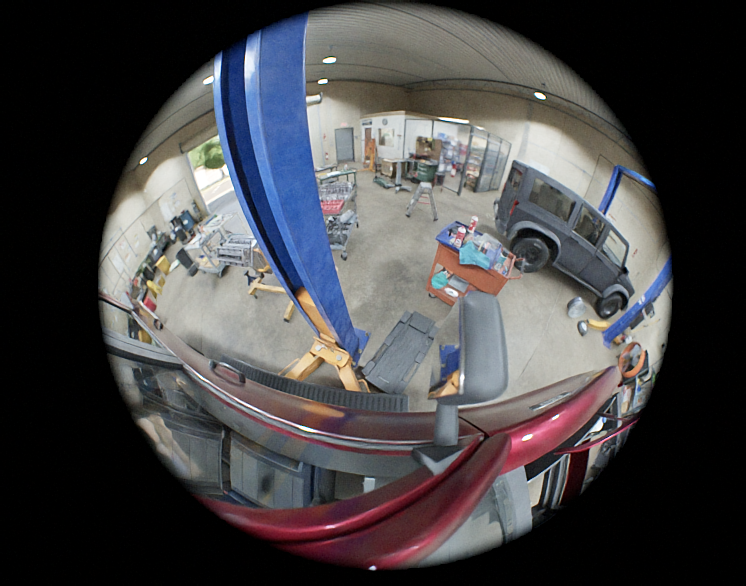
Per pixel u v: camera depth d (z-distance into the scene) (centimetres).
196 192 393.9
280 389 115.2
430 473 15.6
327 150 690.9
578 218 151.9
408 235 327.2
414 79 426.9
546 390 47.5
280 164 38.5
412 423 40.5
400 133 519.6
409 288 244.1
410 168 596.4
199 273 261.1
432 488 12.8
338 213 204.7
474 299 29.0
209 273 260.6
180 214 380.5
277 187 41.6
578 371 137.2
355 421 39.5
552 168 349.4
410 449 26.1
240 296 226.3
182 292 222.0
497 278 139.1
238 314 204.8
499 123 409.4
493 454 17.6
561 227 181.5
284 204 47.4
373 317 213.9
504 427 27.7
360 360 178.7
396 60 241.5
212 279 249.3
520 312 216.6
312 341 189.9
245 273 218.3
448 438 26.1
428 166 465.0
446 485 12.5
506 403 48.7
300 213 56.4
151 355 15.7
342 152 752.4
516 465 17.0
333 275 95.7
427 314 217.5
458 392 20.4
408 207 396.5
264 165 35.4
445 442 25.5
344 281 250.3
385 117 516.5
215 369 46.5
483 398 19.2
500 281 138.2
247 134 36.9
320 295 87.8
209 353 156.7
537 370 156.2
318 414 39.8
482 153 542.9
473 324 26.3
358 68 304.2
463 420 39.2
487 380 19.5
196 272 259.9
